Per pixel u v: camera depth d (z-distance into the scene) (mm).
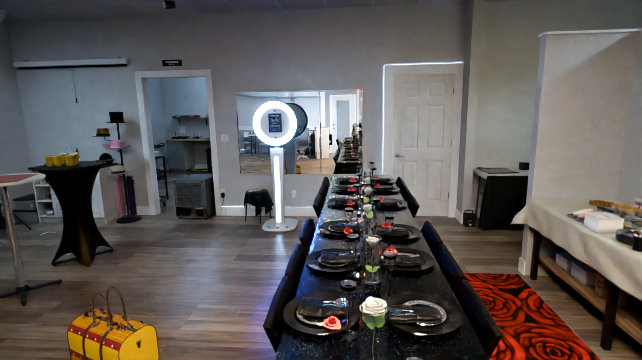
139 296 3276
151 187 5720
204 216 5540
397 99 5172
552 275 3522
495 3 4832
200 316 2942
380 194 3743
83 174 3808
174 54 5318
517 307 2976
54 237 4859
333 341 1411
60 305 3148
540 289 3268
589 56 3133
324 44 5114
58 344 2621
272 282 3492
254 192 5266
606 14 4745
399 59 5066
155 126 9496
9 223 3213
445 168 5297
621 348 2467
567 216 2846
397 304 1647
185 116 9759
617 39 3090
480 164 5242
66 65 5410
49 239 4786
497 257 3966
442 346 1369
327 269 2001
